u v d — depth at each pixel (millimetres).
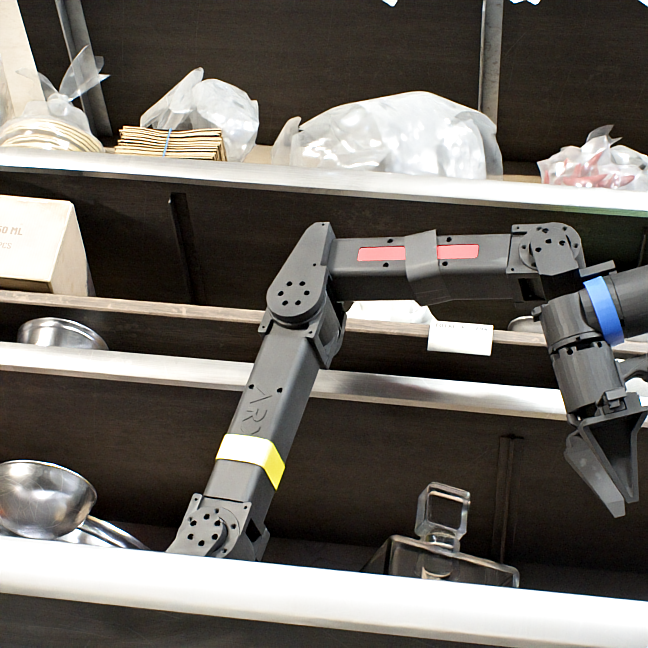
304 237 1563
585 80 2132
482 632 1115
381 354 1743
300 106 2255
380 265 1537
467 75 2155
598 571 1911
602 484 1469
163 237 1941
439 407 1635
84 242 1972
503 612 1122
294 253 1554
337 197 1829
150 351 1805
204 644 1296
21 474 1371
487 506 1817
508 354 1709
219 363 1669
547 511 1807
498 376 1748
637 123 2188
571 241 1487
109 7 2141
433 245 1530
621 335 1445
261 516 1447
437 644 1231
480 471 1752
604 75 2120
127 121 2333
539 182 2269
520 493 1781
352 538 1931
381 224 1860
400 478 1790
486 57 2118
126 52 2210
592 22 2043
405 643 1238
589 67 2111
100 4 2139
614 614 1116
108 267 2010
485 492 1790
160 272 2004
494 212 1812
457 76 2159
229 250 1944
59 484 1374
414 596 1133
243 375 1659
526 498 1788
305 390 1513
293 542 1956
